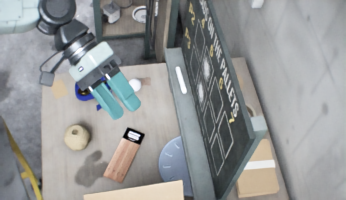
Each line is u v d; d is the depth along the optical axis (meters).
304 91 1.017
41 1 0.635
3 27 0.613
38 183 1.797
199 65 1.000
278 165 1.201
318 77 0.935
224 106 0.816
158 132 1.227
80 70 0.689
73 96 1.269
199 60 0.994
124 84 0.687
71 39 0.658
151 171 1.153
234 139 0.769
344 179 0.847
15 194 1.149
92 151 1.170
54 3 0.644
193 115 1.084
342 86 0.830
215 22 0.827
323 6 0.865
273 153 1.223
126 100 0.685
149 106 1.276
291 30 1.051
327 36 0.868
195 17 0.987
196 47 1.012
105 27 2.265
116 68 0.683
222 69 0.803
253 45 1.352
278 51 1.154
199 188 0.969
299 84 1.042
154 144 1.203
